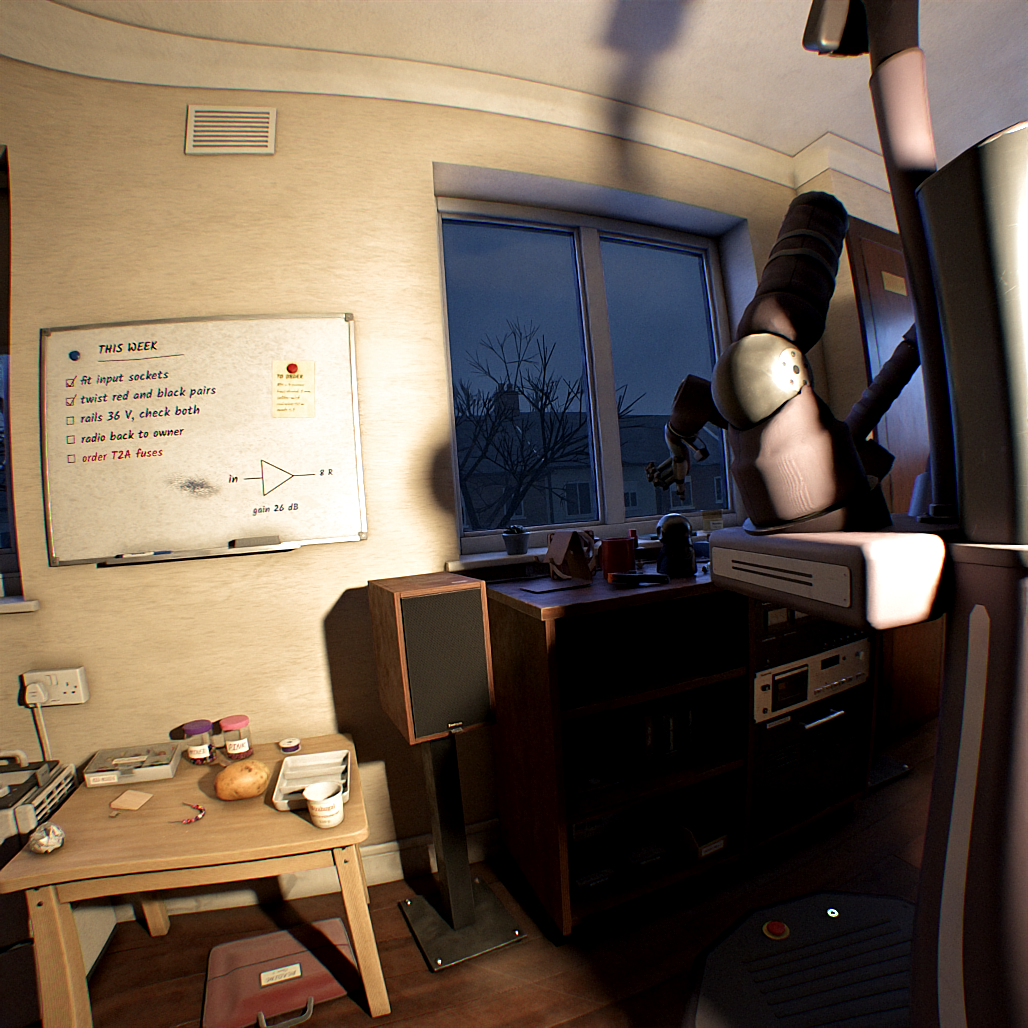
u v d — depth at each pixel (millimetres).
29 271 1060
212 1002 894
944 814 386
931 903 392
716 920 1100
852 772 1358
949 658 394
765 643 1213
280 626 1294
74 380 1103
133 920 1133
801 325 536
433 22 1148
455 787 1141
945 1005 380
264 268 1260
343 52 1214
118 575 1161
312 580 1319
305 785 998
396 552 1388
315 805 863
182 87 1157
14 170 1038
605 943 1081
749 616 1175
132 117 1121
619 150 1601
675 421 973
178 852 768
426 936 1120
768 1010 621
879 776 1561
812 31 532
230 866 819
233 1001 895
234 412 1238
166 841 798
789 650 1242
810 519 515
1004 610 335
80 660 1126
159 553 1142
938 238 370
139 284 1157
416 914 1202
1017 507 334
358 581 1357
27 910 851
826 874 1181
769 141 1682
